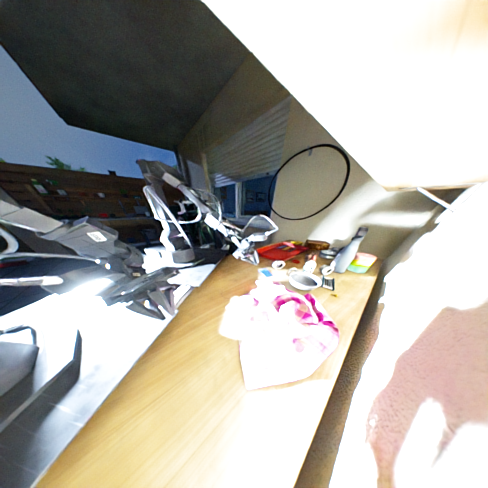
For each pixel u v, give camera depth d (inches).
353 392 7.49
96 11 29.48
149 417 6.28
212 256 24.00
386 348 7.65
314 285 16.29
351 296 15.14
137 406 6.62
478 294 5.02
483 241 6.80
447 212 15.50
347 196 32.65
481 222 8.12
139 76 44.11
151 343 8.67
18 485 4.21
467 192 14.25
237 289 16.18
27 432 5.19
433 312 6.40
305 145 35.31
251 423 6.14
